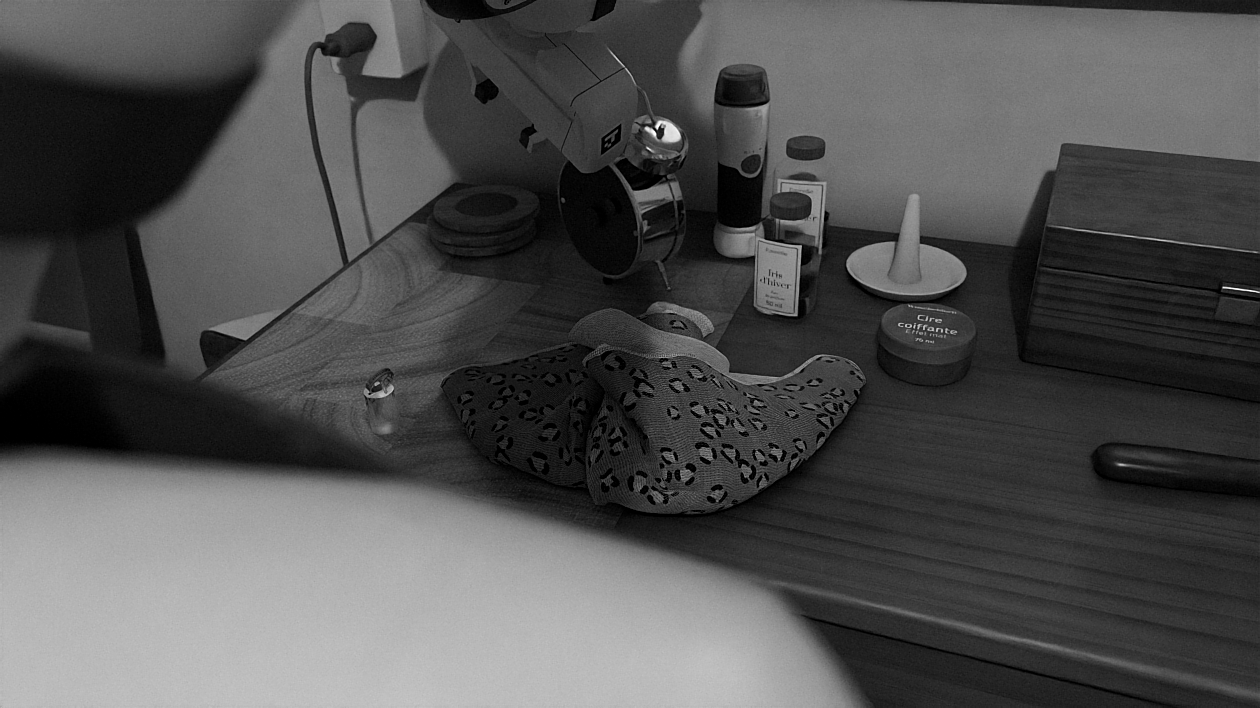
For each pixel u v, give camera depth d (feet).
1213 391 2.256
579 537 0.375
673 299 2.737
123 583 0.303
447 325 2.663
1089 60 2.692
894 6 2.799
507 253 3.023
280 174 3.917
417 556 0.324
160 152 0.393
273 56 3.644
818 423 2.130
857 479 2.058
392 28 3.211
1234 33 2.542
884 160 3.031
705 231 3.109
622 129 2.361
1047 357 2.377
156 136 0.380
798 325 2.598
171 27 0.339
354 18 3.243
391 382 2.435
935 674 1.857
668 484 1.937
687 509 1.908
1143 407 2.233
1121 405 2.242
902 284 2.731
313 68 3.608
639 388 1.980
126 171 0.380
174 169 0.421
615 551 0.367
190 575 0.306
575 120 2.332
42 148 0.333
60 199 0.359
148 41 0.337
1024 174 2.904
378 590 0.304
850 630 1.878
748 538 1.920
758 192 2.848
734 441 1.983
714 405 2.026
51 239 0.372
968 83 2.832
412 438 2.234
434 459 2.166
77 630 0.288
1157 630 1.689
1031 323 2.351
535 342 2.570
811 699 0.315
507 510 0.397
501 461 2.092
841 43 2.902
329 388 2.422
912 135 2.962
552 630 0.302
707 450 1.933
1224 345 2.196
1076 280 2.258
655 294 2.765
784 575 1.832
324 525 0.334
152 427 0.470
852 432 2.195
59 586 0.303
